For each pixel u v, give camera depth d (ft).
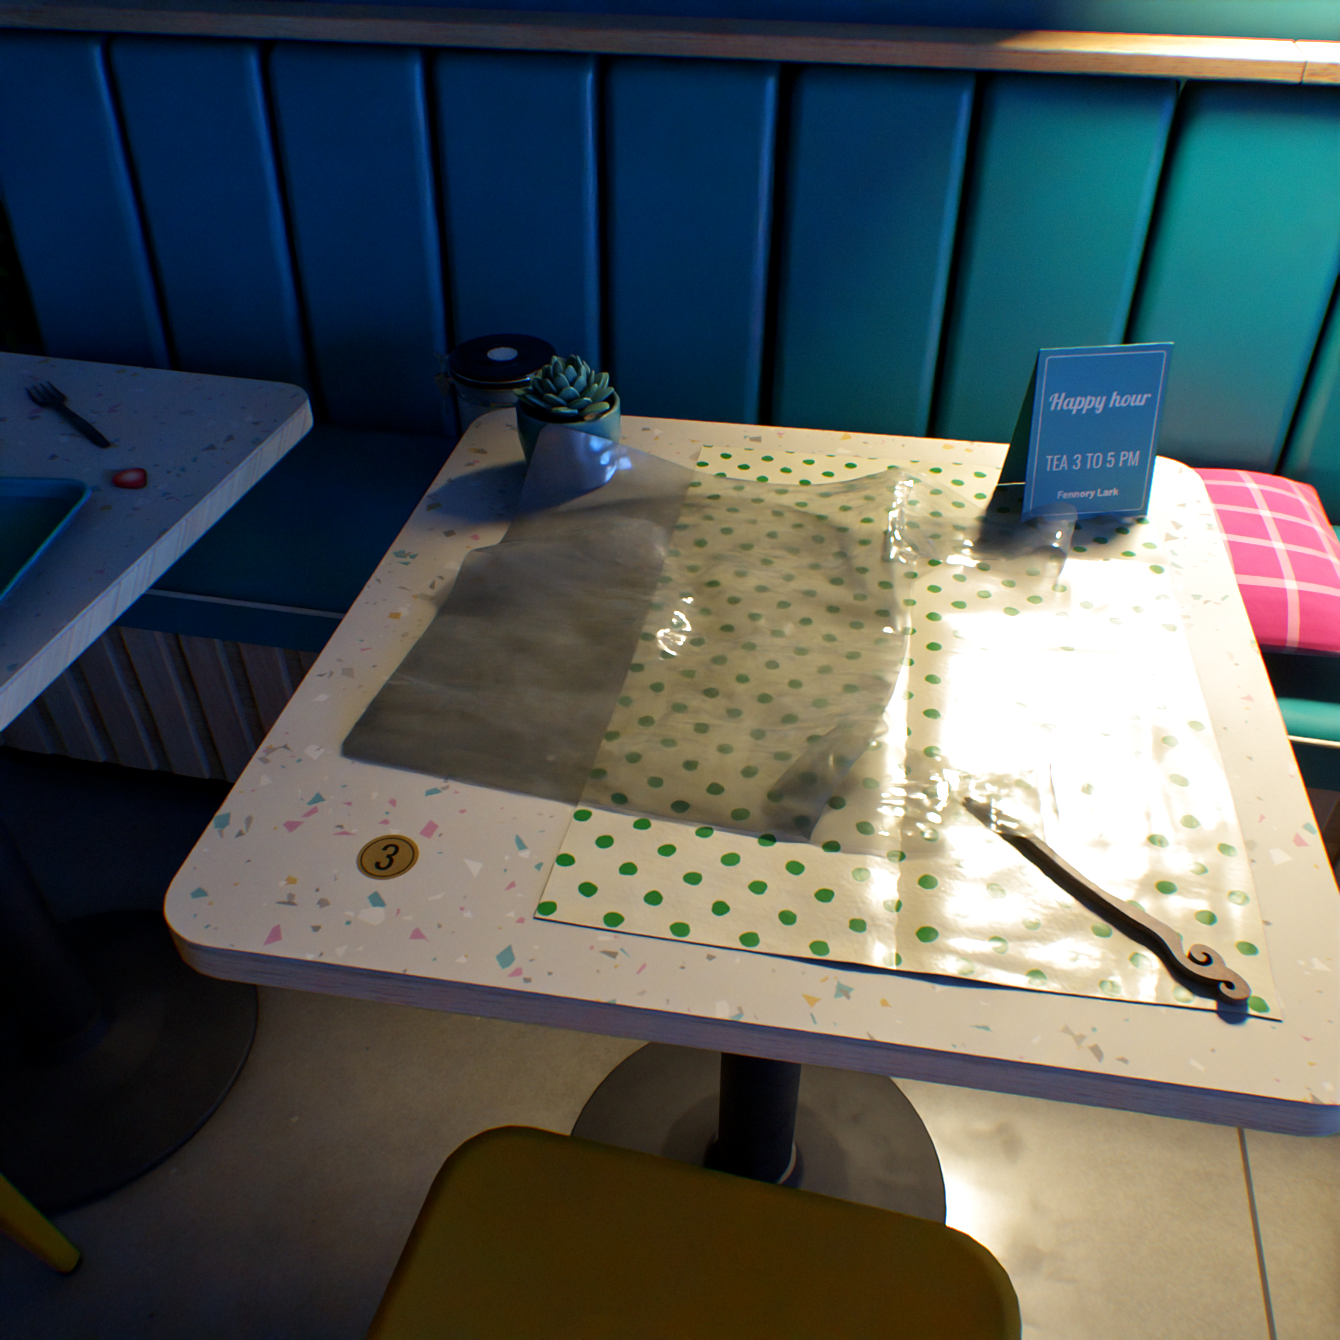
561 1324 2.517
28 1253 4.084
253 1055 4.675
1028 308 4.672
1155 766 2.359
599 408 3.043
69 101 5.036
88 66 4.944
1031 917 2.068
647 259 4.883
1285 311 4.482
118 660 5.082
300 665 4.866
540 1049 4.687
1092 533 3.011
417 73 4.697
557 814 2.270
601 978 1.978
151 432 3.471
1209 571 2.889
